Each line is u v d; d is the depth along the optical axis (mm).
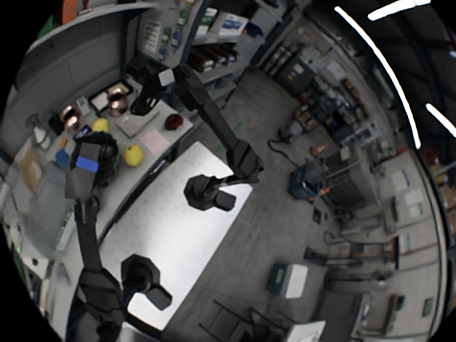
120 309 101
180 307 858
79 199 125
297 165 2595
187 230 623
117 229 436
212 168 834
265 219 1801
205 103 288
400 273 911
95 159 163
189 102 263
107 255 353
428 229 814
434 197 904
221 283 1186
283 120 3108
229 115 2238
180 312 826
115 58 420
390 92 2363
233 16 517
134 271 355
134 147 445
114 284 126
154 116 611
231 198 762
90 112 408
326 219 2534
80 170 133
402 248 1164
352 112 4094
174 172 703
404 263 957
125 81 555
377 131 3546
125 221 474
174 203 643
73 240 216
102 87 471
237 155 368
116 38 311
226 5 716
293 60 3244
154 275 437
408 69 1308
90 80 354
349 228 2586
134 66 187
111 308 90
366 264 1658
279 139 2684
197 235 638
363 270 1626
